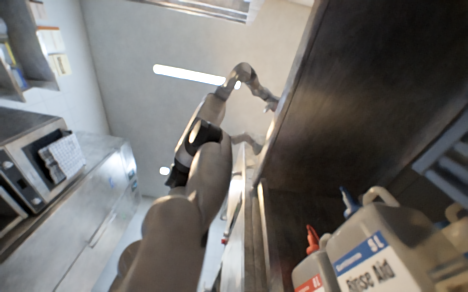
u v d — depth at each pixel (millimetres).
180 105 2494
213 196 330
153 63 2164
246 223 724
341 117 669
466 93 579
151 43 2026
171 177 595
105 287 2331
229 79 743
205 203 306
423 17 464
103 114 2577
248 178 967
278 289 478
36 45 1288
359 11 469
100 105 2474
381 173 833
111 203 2013
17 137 996
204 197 314
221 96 841
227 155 444
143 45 2041
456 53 510
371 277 261
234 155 2992
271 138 710
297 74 558
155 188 3625
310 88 610
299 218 798
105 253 2033
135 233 3065
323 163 811
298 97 632
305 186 909
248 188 899
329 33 507
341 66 560
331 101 634
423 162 228
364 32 499
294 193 933
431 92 589
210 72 2206
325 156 786
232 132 2724
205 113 722
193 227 257
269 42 1972
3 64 1078
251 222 733
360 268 284
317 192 934
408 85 580
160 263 197
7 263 948
